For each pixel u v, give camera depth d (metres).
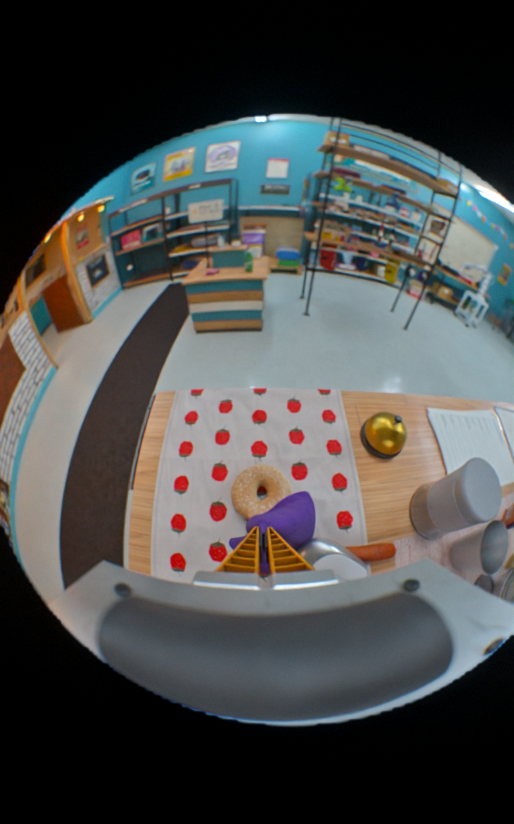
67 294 1.467
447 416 0.420
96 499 0.990
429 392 1.819
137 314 2.143
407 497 0.318
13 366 0.695
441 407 0.439
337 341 2.037
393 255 1.640
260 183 1.883
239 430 0.356
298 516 0.201
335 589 0.056
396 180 1.609
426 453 0.368
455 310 3.482
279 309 2.274
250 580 0.067
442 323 2.827
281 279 2.814
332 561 0.215
